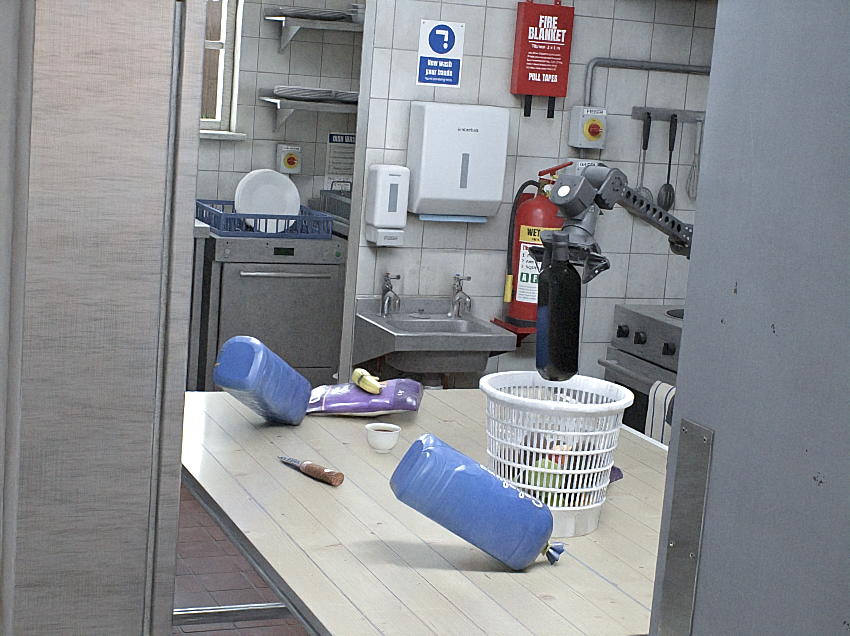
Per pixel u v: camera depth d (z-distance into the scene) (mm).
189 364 6550
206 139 7038
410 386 3830
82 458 2628
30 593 2636
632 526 3089
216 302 6567
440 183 4764
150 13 2533
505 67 4920
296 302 6672
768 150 1834
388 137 4807
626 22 5061
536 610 2574
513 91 4920
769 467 1829
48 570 2641
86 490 2641
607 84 5077
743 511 1876
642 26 5088
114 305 2600
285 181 6743
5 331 361
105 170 2552
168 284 2640
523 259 4897
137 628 2725
